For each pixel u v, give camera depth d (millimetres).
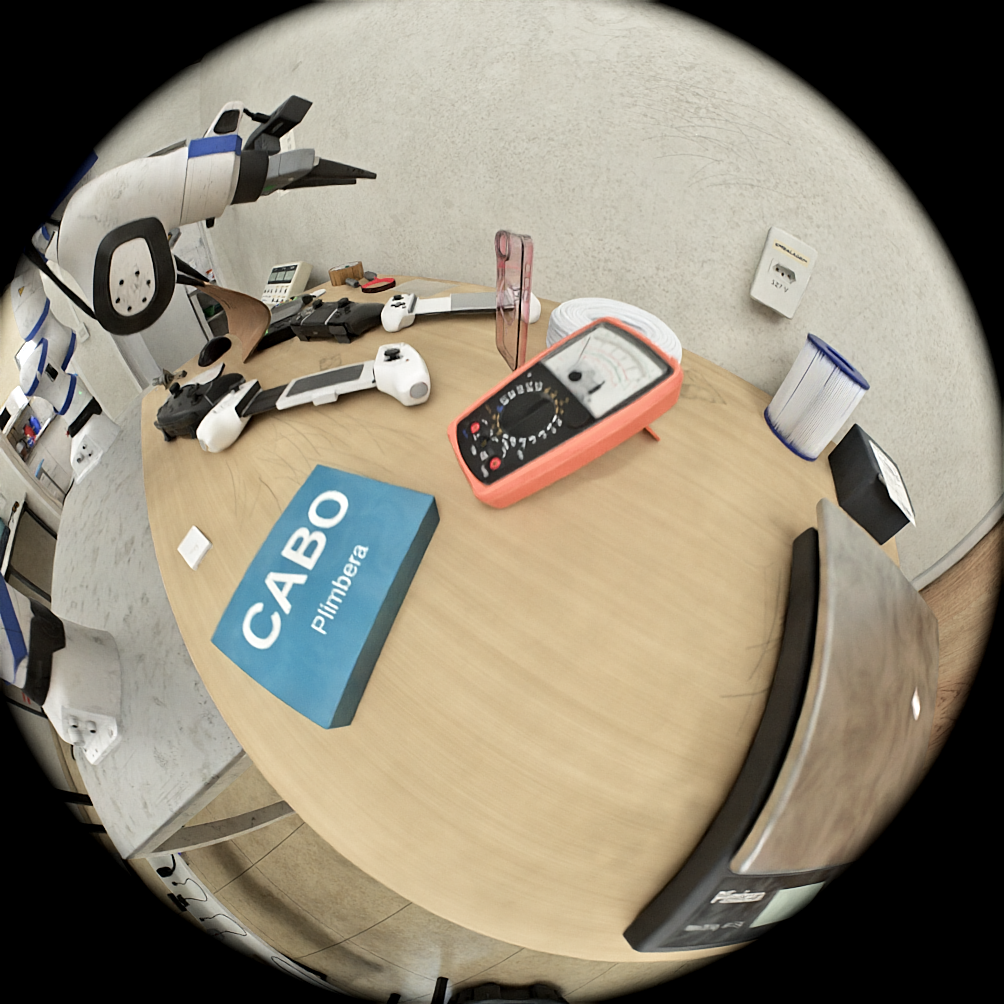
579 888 66
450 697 147
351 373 290
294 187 187
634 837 85
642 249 336
